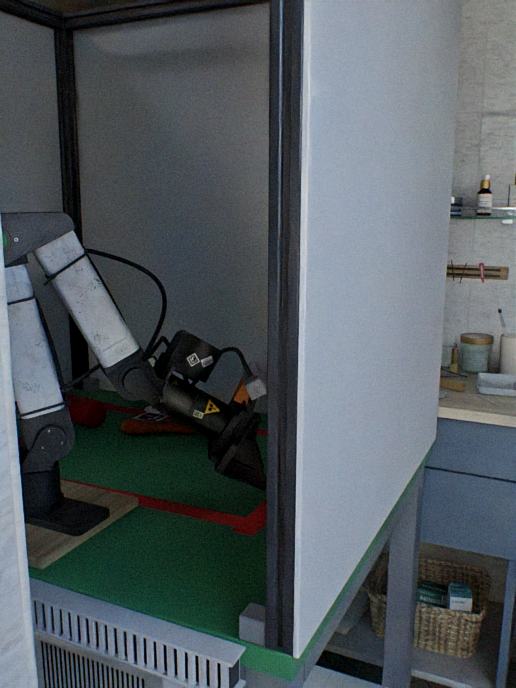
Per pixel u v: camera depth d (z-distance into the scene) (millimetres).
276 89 530
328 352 621
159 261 1430
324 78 546
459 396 1368
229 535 866
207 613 697
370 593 1540
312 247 557
